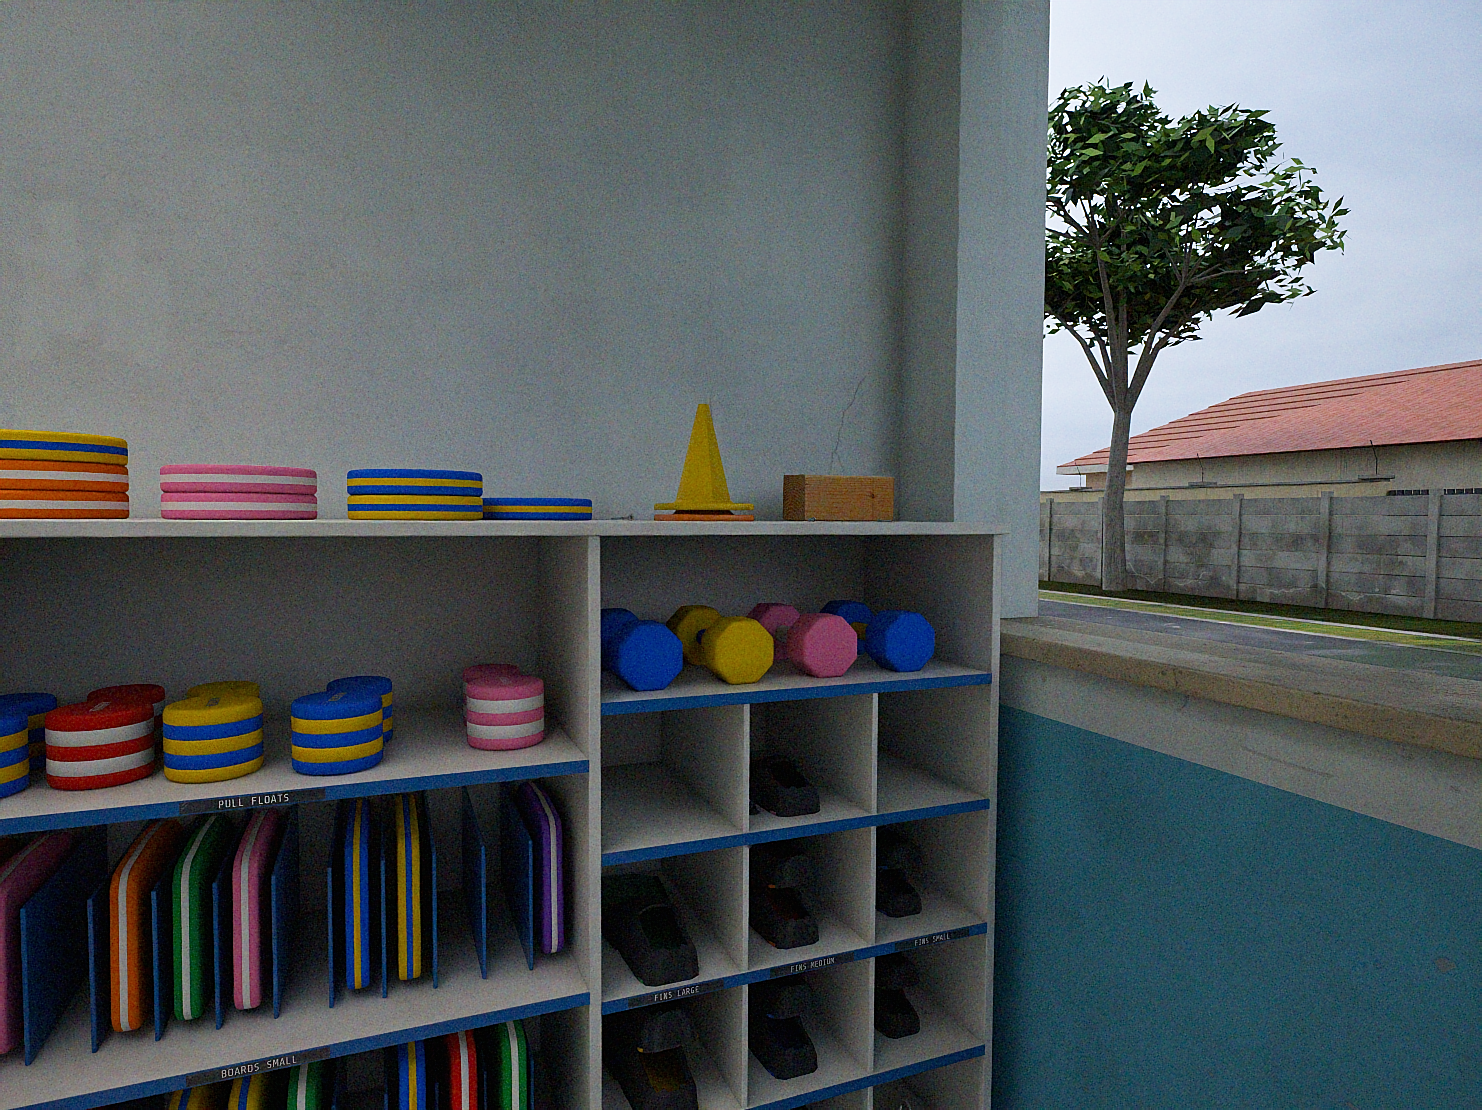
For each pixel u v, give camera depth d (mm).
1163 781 1307
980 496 1802
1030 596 1863
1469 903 940
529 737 1315
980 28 1751
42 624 1364
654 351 1733
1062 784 1502
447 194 1574
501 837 1630
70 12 1355
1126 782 1373
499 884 1641
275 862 1233
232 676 1466
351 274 1521
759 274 1810
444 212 1574
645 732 1745
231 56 1439
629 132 1694
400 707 1568
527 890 1337
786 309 1837
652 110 1710
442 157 1568
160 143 1407
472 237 1594
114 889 1124
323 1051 1138
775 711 1796
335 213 1507
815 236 1855
